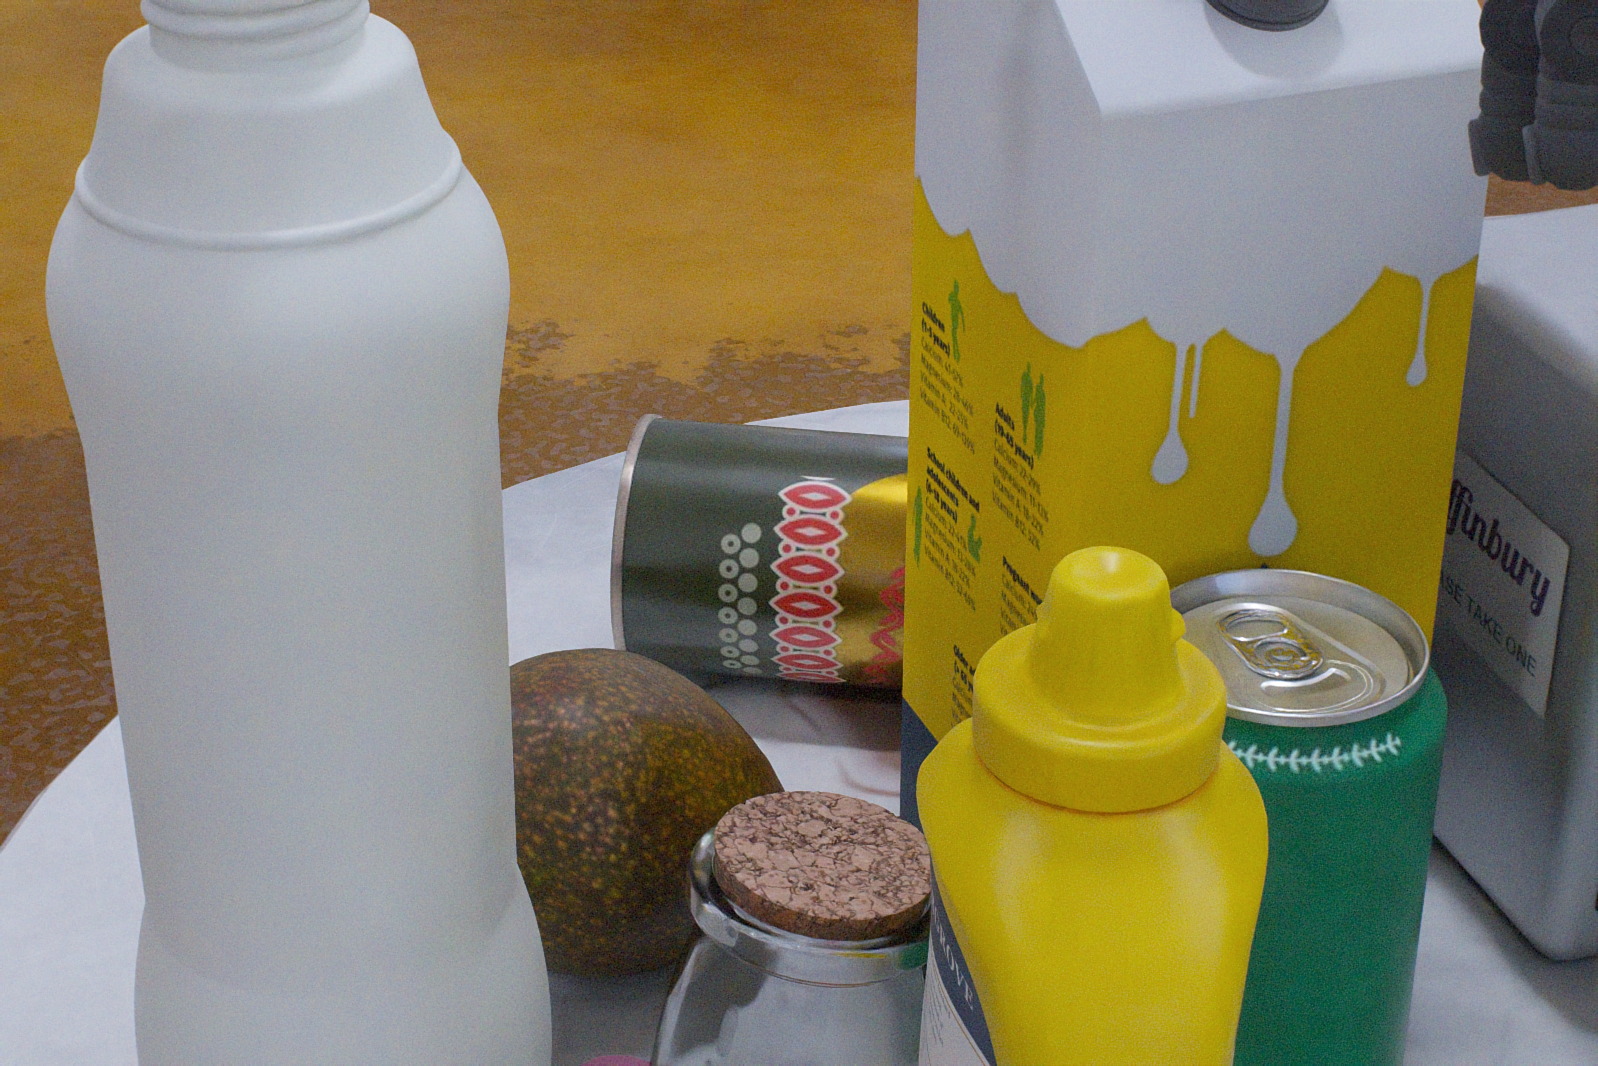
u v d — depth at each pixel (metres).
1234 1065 0.603
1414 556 0.647
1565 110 0.431
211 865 0.543
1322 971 0.592
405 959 0.555
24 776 2.096
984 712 0.481
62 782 0.766
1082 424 0.600
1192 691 0.483
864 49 3.373
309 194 0.486
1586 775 0.671
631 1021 0.682
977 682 0.486
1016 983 0.472
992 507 0.652
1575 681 0.663
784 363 2.671
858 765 0.774
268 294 0.485
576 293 2.800
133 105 0.487
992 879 0.478
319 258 0.487
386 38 0.503
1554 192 3.018
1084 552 0.480
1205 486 0.618
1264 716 0.569
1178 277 0.591
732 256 2.875
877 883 0.593
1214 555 0.627
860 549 0.763
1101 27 0.577
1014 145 0.608
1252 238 0.593
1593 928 0.692
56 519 2.419
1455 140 0.600
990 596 0.662
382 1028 0.558
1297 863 0.578
